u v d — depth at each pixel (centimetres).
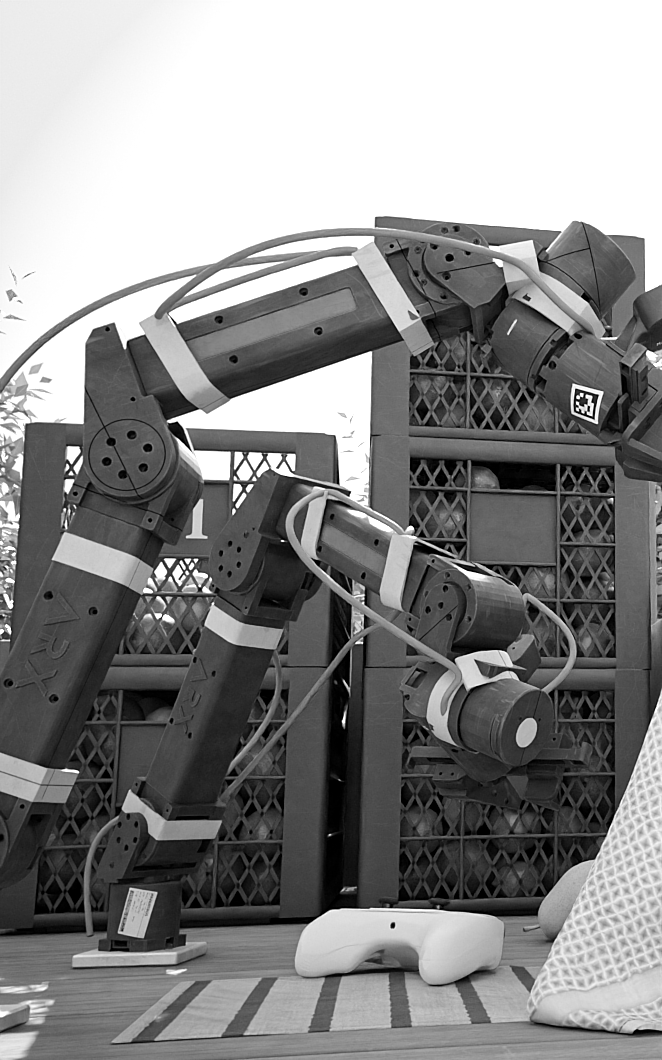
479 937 104.6
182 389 92.2
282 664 163.1
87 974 115.5
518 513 172.7
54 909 154.9
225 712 122.0
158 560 163.5
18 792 86.4
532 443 174.2
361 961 109.4
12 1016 88.1
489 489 171.9
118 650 170.9
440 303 94.3
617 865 86.7
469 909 162.6
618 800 168.6
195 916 156.7
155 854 121.5
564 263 95.3
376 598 166.4
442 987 101.1
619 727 170.2
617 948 85.6
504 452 173.2
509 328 94.6
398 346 172.7
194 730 120.9
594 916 86.2
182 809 121.9
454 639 104.9
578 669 170.4
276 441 167.6
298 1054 76.4
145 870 123.1
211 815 124.8
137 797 123.3
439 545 173.0
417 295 94.8
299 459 167.7
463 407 173.8
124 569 89.7
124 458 89.2
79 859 161.4
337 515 114.7
